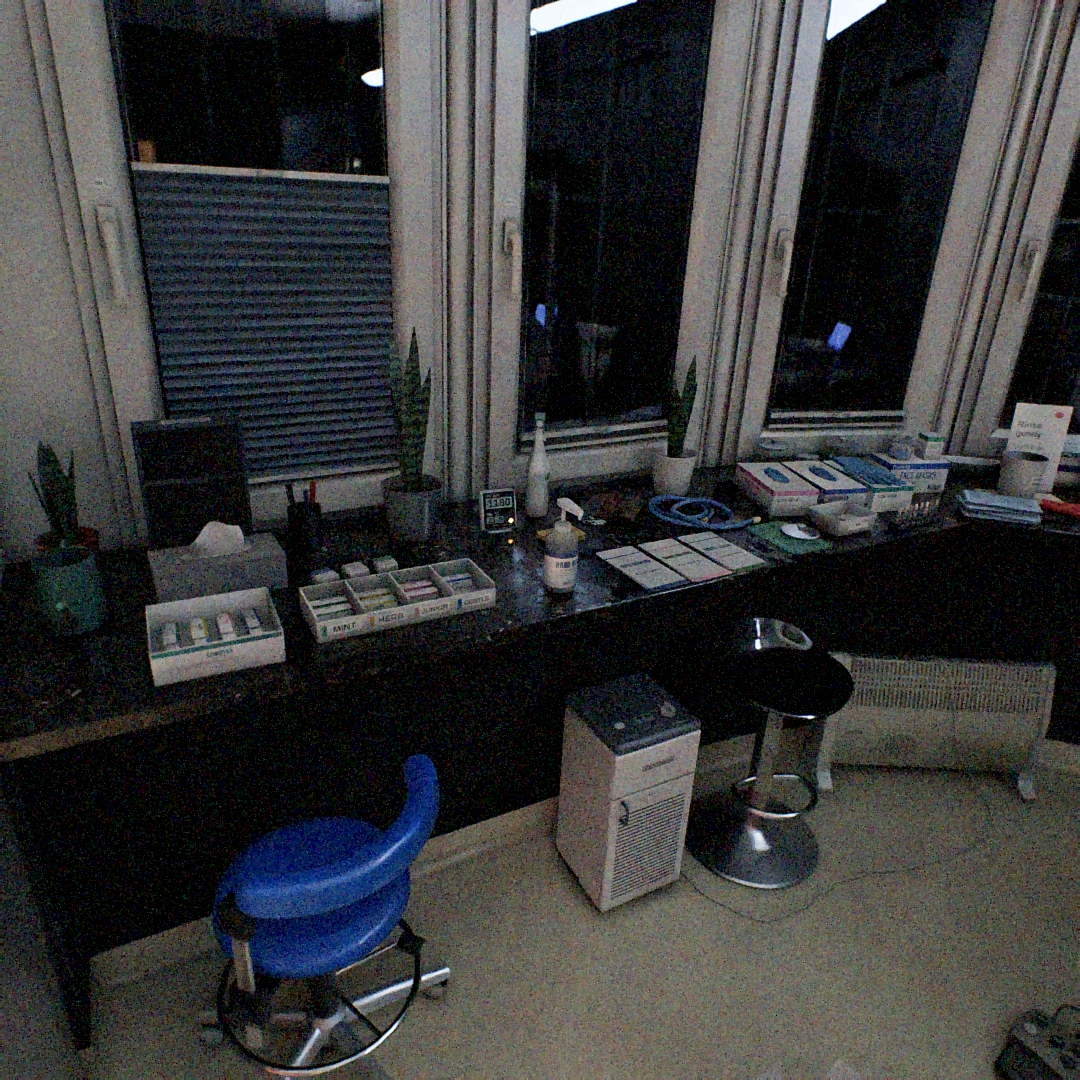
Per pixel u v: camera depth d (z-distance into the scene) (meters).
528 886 2.179
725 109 1.971
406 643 1.384
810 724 2.757
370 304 1.751
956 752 2.580
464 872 2.215
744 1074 1.727
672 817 2.072
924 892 2.217
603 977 1.930
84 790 1.662
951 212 2.272
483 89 1.697
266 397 1.717
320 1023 1.655
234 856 1.903
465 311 1.860
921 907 2.168
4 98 1.343
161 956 1.907
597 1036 1.792
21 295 1.455
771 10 1.944
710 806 2.466
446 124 1.699
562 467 2.137
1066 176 2.237
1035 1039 1.762
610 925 2.071
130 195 1.467
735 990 1.913
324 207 1.623
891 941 2.061
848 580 2.539
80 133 1.383
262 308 1.645
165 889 1.845
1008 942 2.073
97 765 1.655
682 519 1.985
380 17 1.547
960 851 2.360
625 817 1.977
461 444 1.981
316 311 1.689
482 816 2.256
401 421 1.750
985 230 2.323
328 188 1.621
